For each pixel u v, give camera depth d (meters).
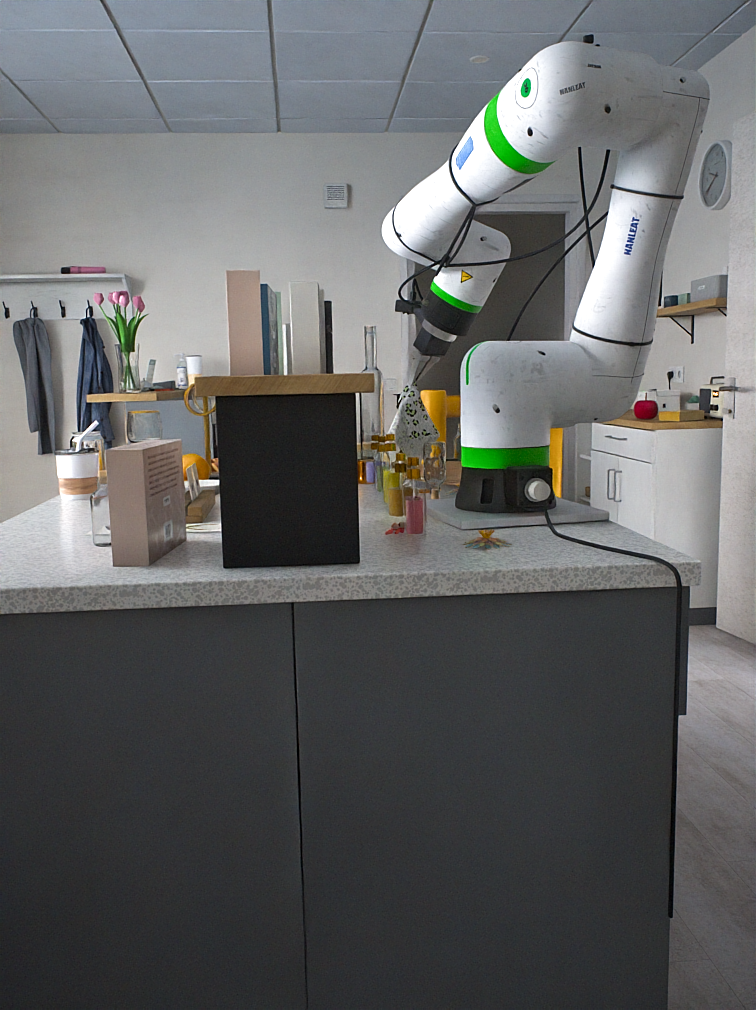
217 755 1.023
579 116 1.146
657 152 1.240
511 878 1.073
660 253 1.313
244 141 5.197
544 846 1.070
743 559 3.663
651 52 4.035
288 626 1.008
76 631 0.990
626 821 1.074
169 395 3.686
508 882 1.073
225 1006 1.067
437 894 1.068
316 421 1.018
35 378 5.175
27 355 5.172
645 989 1.108
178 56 3.950
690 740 2.714
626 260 1.310
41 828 1.018
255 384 0.987
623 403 1.400
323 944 1.066
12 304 5.204
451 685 1.033
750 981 1.639
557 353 1.337
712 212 4.177
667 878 1.089
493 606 1.023
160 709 1.010
